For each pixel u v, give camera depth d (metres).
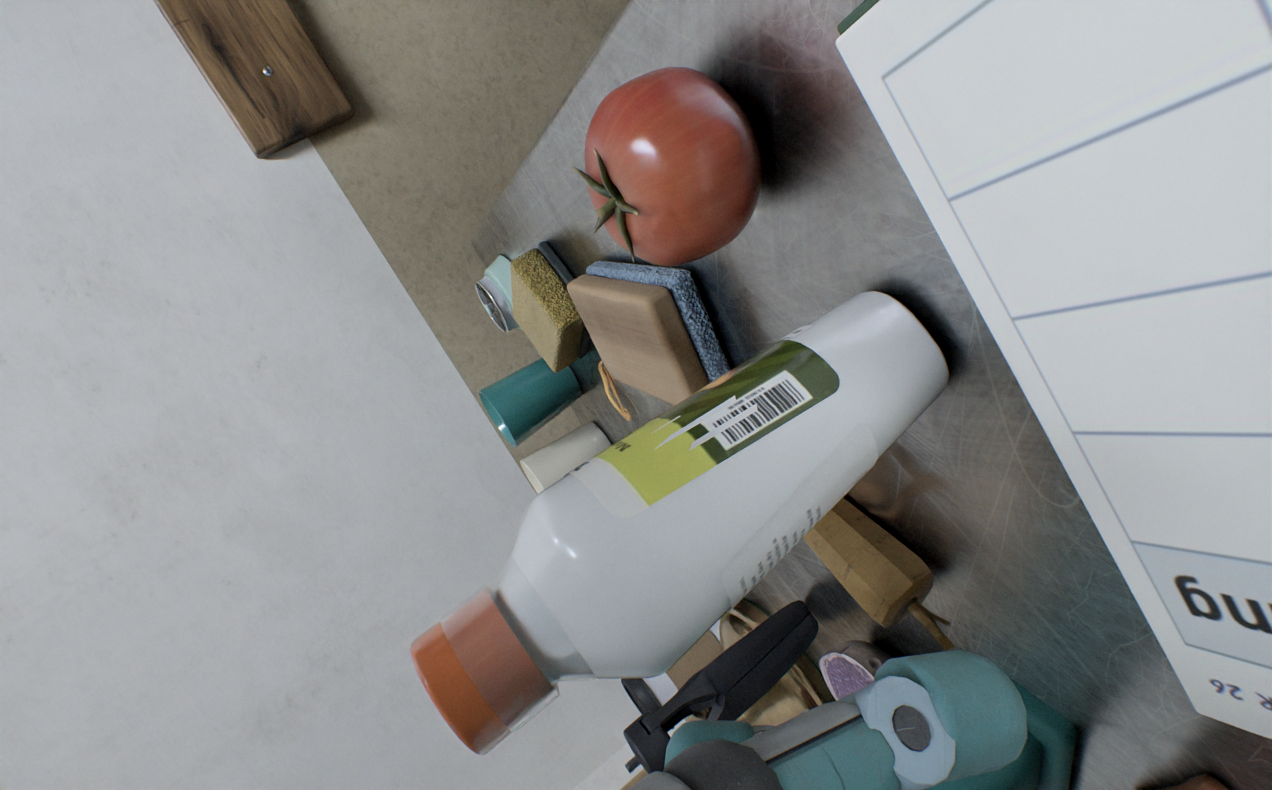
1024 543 0.220
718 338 0.319
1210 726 0.197
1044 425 0.174
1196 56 0.107
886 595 0.262
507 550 0.702
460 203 0.686
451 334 0.683
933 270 0.188
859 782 0.123
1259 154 0.108
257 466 0.623
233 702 0.616
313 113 0.622
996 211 0.152
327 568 0.643
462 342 0.687
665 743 0.375
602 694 0.737
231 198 0.617
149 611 0.594
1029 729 0.263
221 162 0.614
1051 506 0.201
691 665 0.608
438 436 0.678
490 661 0.161
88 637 0.579
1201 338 0.130
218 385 0.613
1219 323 0.126
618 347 0.360
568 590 0.161
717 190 0.201
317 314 0.641
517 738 0.705
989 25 0.131
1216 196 0.116
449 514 0.682
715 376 0.321
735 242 0.263
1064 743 0.251
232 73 0.600
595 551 0.160
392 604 0.663
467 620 0.168
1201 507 0.150
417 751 0.671
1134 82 0.116
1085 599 0.211
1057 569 0.214
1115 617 0.204
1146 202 0.125
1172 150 0.117
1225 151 0.111
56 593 0.572
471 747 0.160
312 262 0.640
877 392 0.188
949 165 0.155
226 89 0.598
